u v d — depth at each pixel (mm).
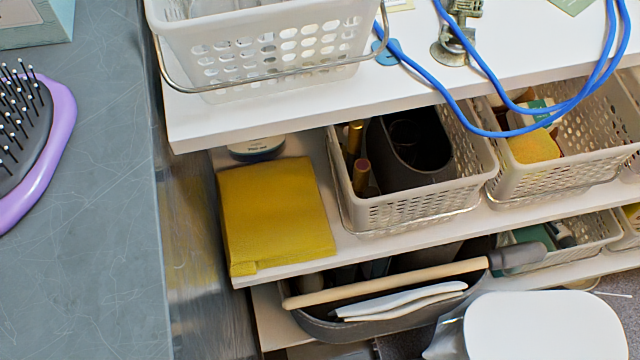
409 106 422
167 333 298
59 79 384
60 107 356
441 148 668
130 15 412
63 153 354
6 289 311
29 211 335
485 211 700
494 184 688
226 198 703
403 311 786
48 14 376
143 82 381
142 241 324
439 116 630
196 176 597
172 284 330
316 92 413
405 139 717
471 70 420
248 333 858
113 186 342
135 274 314
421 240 683
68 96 362
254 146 706
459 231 688
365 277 968
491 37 436
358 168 644
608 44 420
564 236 1017
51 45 399
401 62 425
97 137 360
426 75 408
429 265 877
